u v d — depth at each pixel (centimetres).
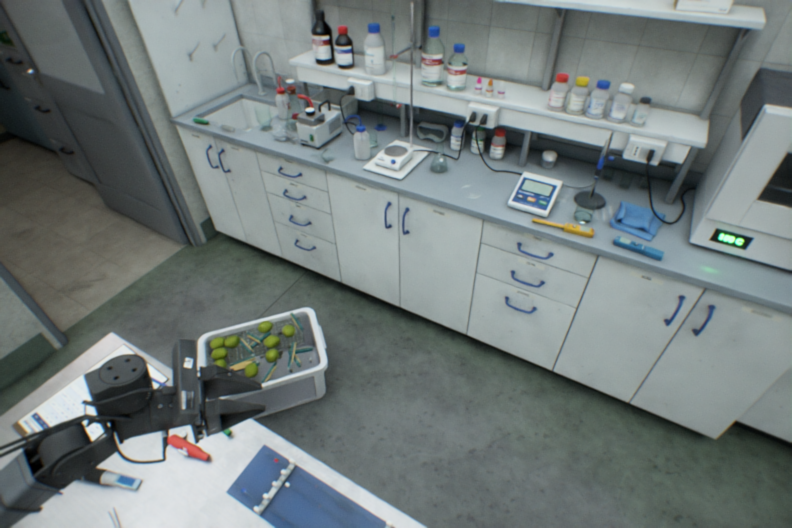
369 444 194.9
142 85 228.3
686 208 171.9
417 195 182.6
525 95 183.8
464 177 190.8
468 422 202.1
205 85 250.5
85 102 251.3
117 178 295.1
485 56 195.3
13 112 379.9
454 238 189.8
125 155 267.5
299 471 103.4
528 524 170.6
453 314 221.7
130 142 250.8
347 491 100.4
